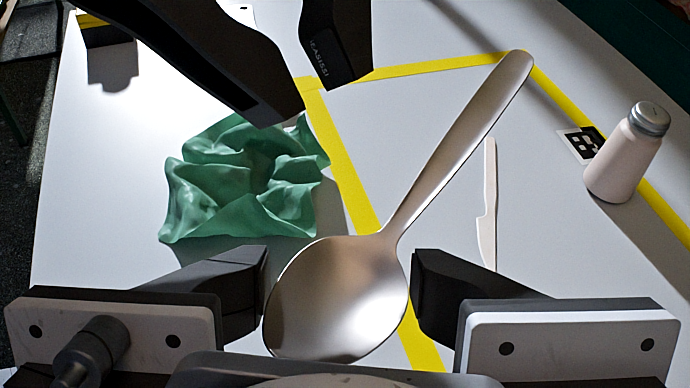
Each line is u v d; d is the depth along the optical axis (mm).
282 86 138
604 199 483
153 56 630
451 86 611
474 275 134
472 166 516
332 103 576
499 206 480
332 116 560
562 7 789
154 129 534
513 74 218
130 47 644
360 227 455
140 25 133
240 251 155
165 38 136
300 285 163
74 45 645
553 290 417
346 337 153
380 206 473
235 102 146
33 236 1380
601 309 89
